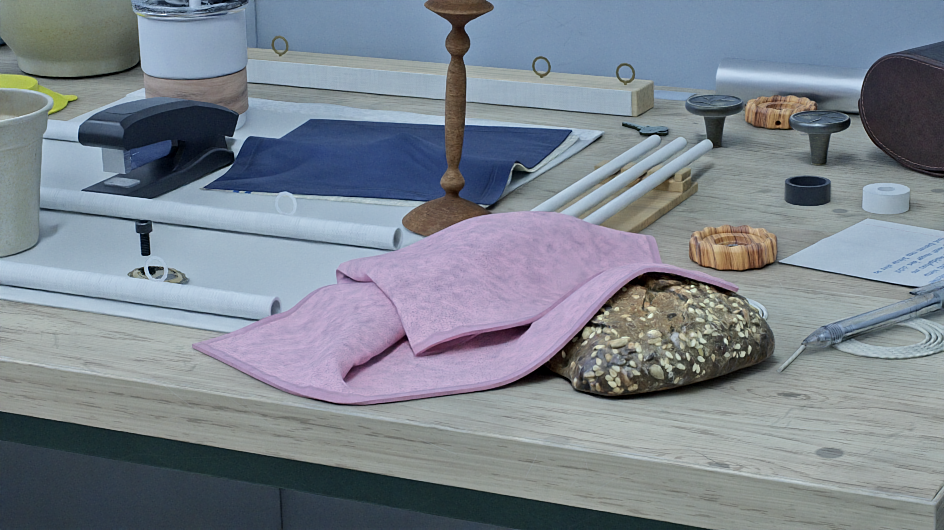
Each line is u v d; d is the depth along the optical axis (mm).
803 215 1430
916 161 1513
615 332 1143
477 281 1229
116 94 1788
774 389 1143
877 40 1702
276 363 1188
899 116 1515
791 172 1526
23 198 1377
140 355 1213
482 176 1491
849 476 1037
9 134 1352
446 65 1765
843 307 1261
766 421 1103
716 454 1065
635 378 1128
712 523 1057
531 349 1170
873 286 1294
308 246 1389
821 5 1713
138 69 1871
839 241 1371
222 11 1621
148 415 1182
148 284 1281
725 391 1142
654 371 1127
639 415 1114
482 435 1098
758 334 1159
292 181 1521
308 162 1540
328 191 1496
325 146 1551
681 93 1741
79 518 2163
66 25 1804
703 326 1144
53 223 1449
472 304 1209
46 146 1632
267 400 1147
